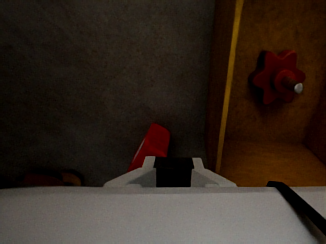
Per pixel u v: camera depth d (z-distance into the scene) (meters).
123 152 0.186
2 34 0.133
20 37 0.133
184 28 0.135
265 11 0.132
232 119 0.178
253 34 0.140
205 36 0.140
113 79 0.148
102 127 0.169
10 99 0.150
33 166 0.181
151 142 0.145
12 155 0.174
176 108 0.169
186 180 0.095
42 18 0.128
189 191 0.057
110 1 0.124
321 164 0.169
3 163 0.177
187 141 0.189
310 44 0.148
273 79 0.143
